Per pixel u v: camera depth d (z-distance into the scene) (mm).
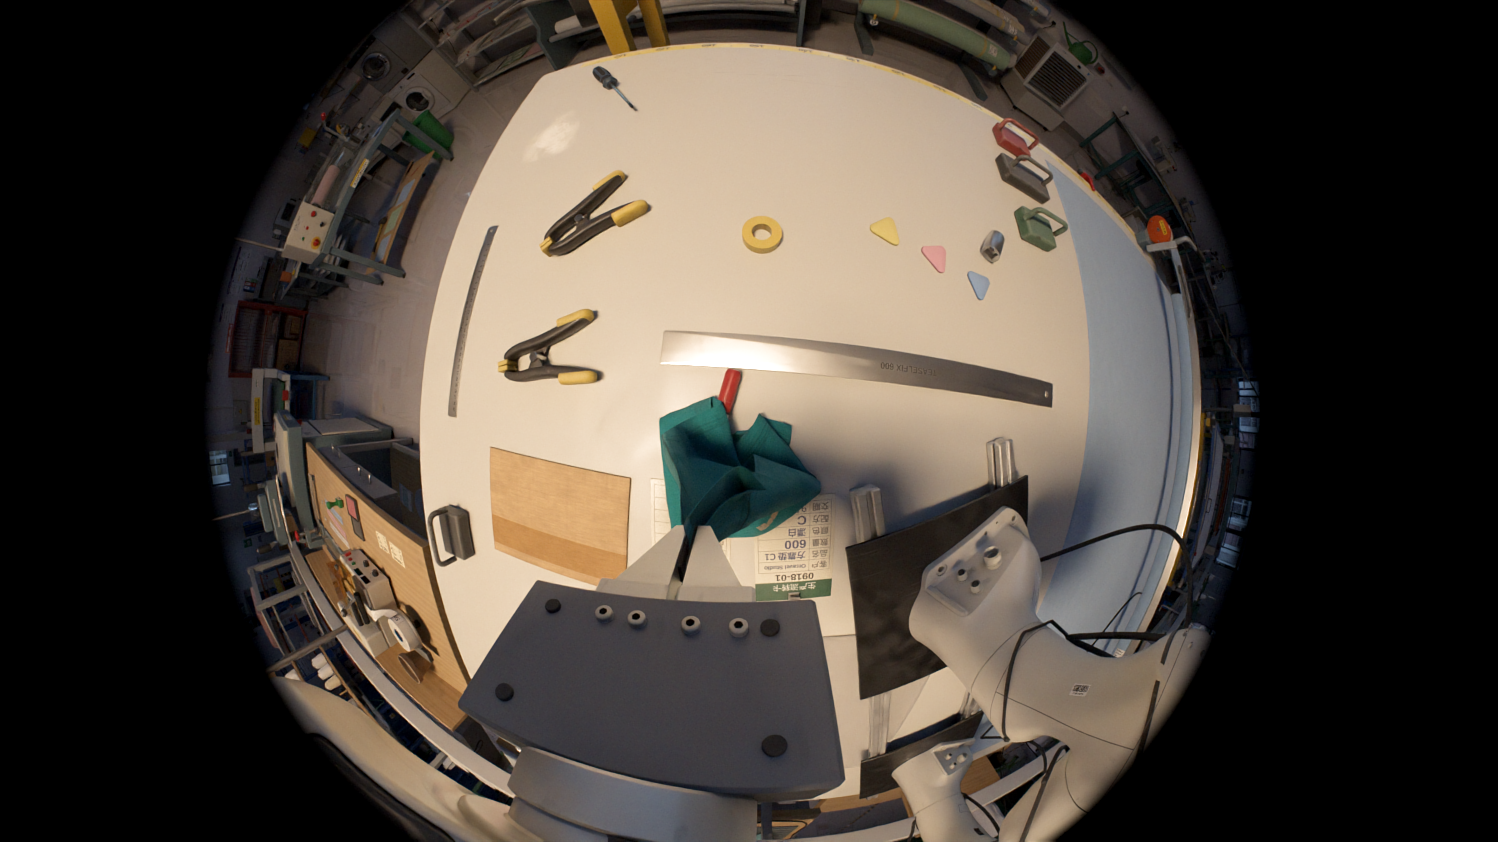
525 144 356
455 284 372
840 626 358
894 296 338
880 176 330
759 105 334
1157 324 274
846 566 354
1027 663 132
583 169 353
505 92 1204
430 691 411
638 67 338
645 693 61
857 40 1045
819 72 322
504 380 370
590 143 350
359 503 477
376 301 1327
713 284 350
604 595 95
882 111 321
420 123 799
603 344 360
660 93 340
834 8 895
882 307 340
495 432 374
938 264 327
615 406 362
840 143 331
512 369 355
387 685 369
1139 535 304
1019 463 335
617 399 361
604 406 363
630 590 111
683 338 349
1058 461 329
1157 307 269
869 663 321
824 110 328
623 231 353
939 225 329
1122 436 310
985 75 956
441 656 478
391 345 1317
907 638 317
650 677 66
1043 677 106
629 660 71
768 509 242
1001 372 328
